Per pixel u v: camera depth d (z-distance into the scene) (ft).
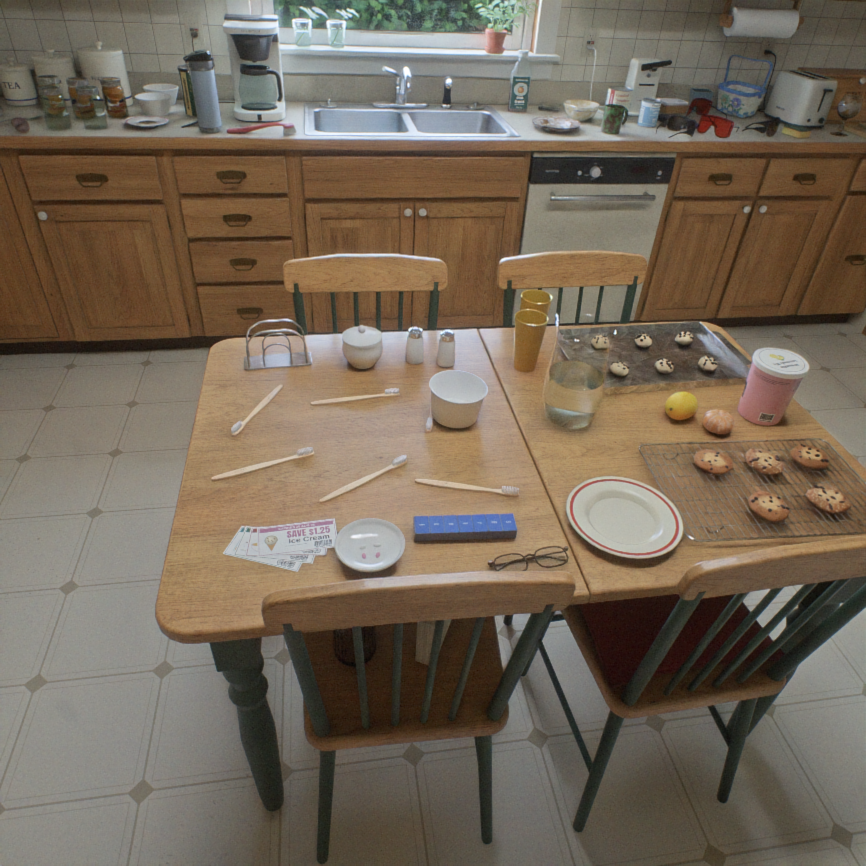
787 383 4.316
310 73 9.281
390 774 4.987
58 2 8.343
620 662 4.062
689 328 5.632
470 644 3.125
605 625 4.266
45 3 8.329
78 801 4.737
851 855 4.689
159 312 8.972
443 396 4.559
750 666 3.937
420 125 9.392
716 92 10.242
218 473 3.914
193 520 3.604
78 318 8.841
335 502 3.765
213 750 5.069
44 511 6.972
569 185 8.791
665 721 5.426
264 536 3.522
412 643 4.192
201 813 4.712
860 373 10.010
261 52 8.008
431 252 9.072
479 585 2.679
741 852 4.672
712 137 8.842
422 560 3.453
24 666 5.550
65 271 8.436
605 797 4.927
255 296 9.043
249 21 8.151
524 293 5.109
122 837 4.567
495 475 4.014
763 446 4.369
